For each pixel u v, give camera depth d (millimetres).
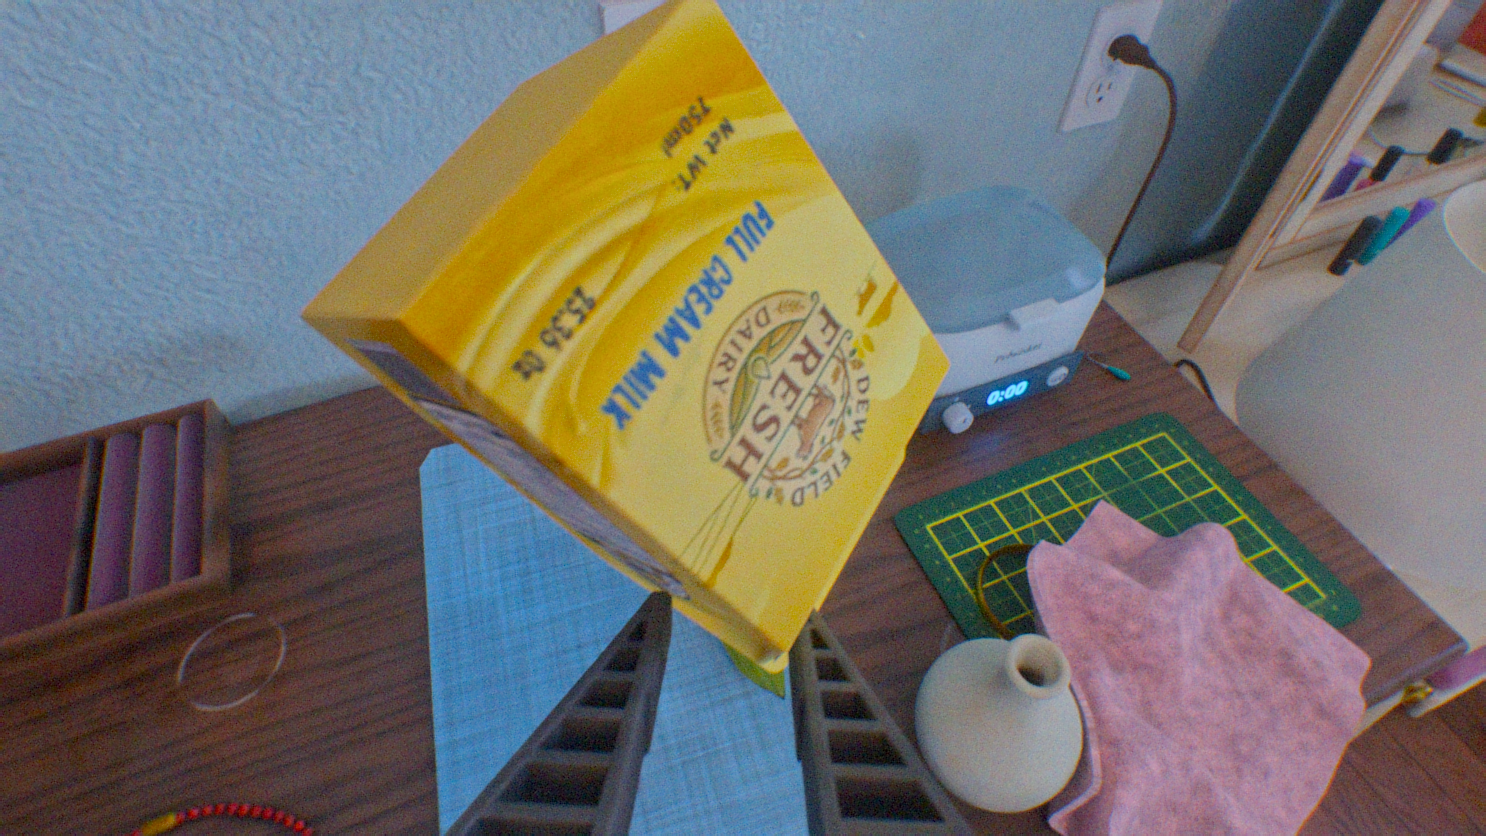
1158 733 416
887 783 127
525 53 502
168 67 431
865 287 170
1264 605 475
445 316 115
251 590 490
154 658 461
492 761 424
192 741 431
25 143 429
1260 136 890
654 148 135
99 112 433
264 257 527
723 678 455
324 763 424
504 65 502
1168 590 451
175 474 483
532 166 123
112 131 441
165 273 508
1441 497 521
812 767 132
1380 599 494
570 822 114
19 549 448
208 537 430
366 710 443
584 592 490
